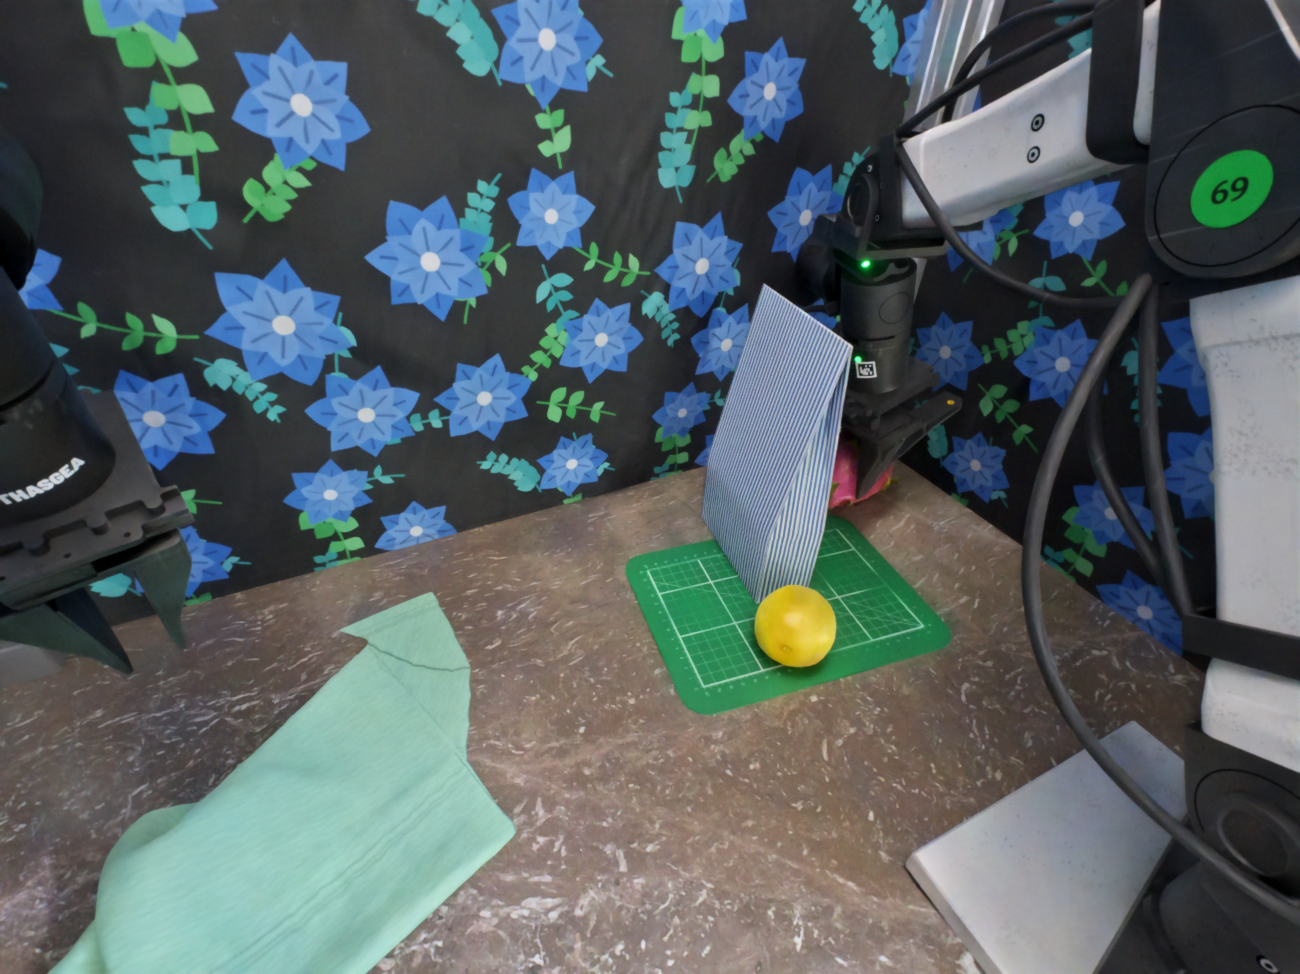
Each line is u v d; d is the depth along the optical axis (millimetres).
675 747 426
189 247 387
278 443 480
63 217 354
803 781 408
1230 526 262
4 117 323
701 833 381
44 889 353
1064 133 307
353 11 357
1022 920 330
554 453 599
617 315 543
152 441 441
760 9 451
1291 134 209
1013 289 333
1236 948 276
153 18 326
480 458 566
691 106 469
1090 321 491
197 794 397
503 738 430
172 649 488
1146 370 270
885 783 407
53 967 324
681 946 334
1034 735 436
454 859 361
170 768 410
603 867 365
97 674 469
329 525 539
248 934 327
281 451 484
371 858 362
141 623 509
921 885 356
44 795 395
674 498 651
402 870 358
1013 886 343
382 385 489
